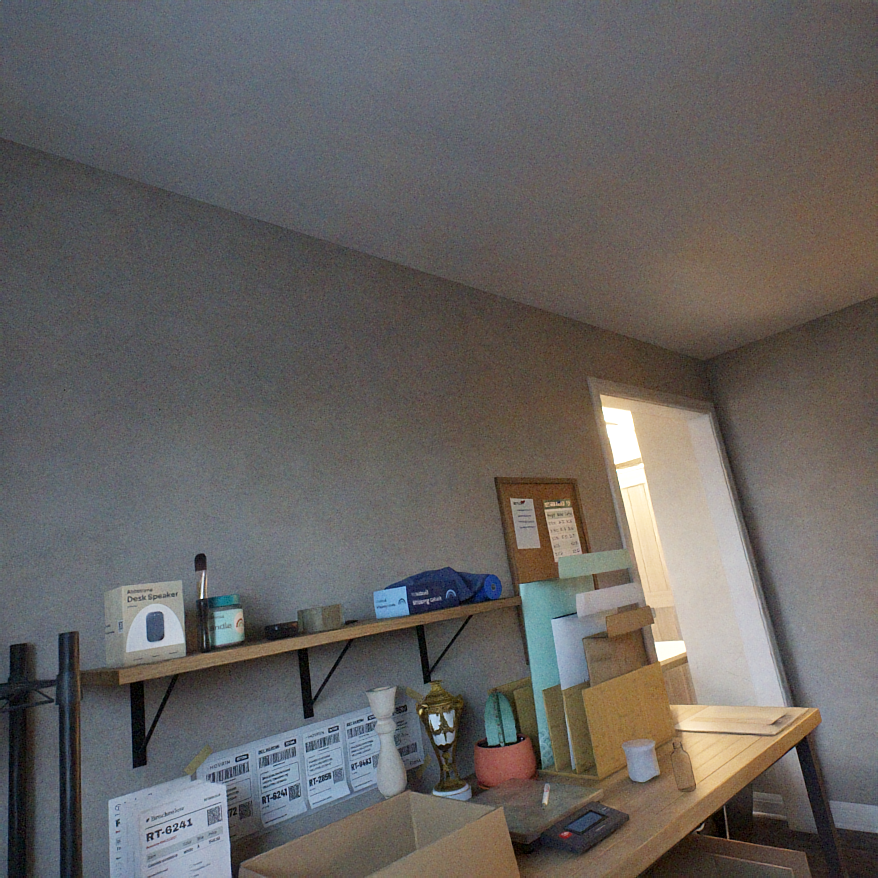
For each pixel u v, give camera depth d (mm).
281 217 1734
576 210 1924
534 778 1511
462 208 1823
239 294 1617
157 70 1224
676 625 4862
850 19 1363
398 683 1621
